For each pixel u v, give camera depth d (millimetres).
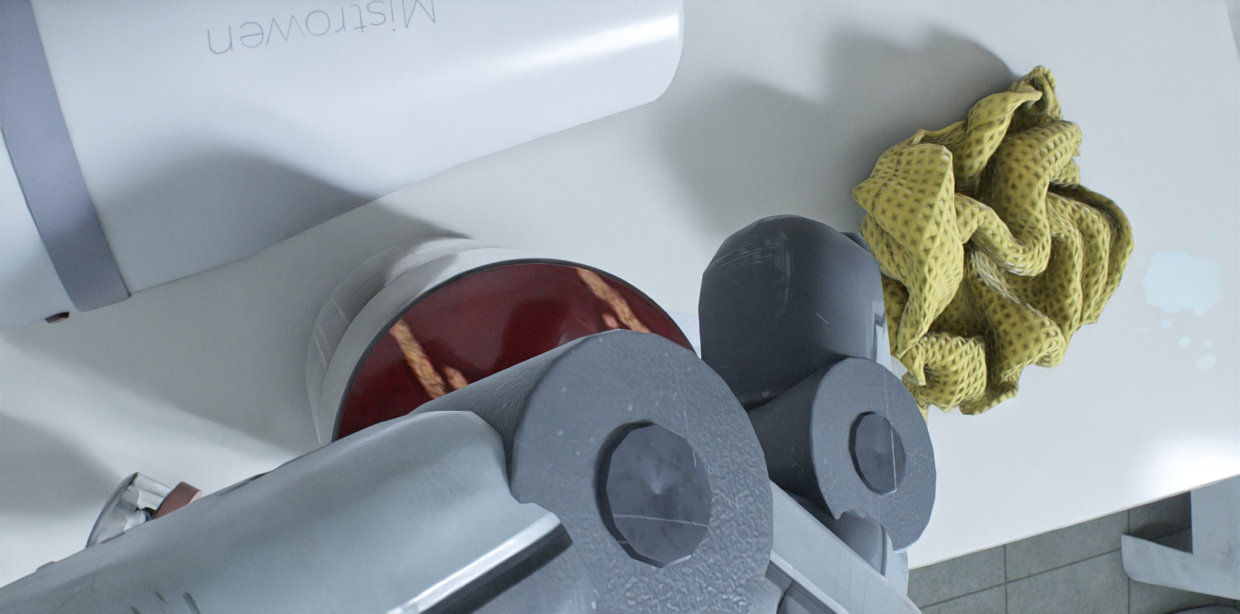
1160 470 430
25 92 203
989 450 398
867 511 130
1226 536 1371
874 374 138
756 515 76
